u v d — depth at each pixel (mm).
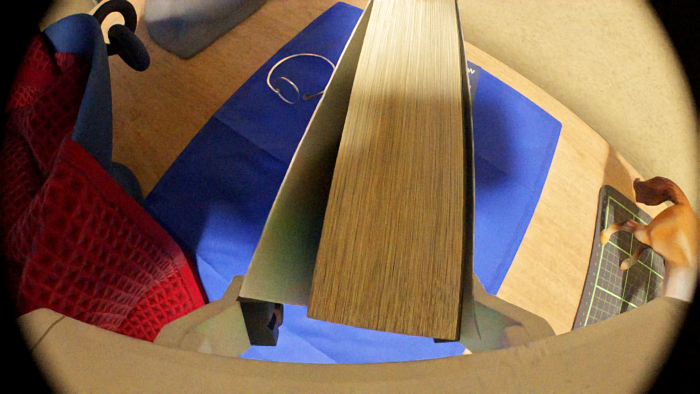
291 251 93
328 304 62
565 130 290
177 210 253
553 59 283
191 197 257
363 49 84
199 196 257
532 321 69
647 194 193
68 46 160
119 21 354
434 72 81
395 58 83
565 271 240
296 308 229
